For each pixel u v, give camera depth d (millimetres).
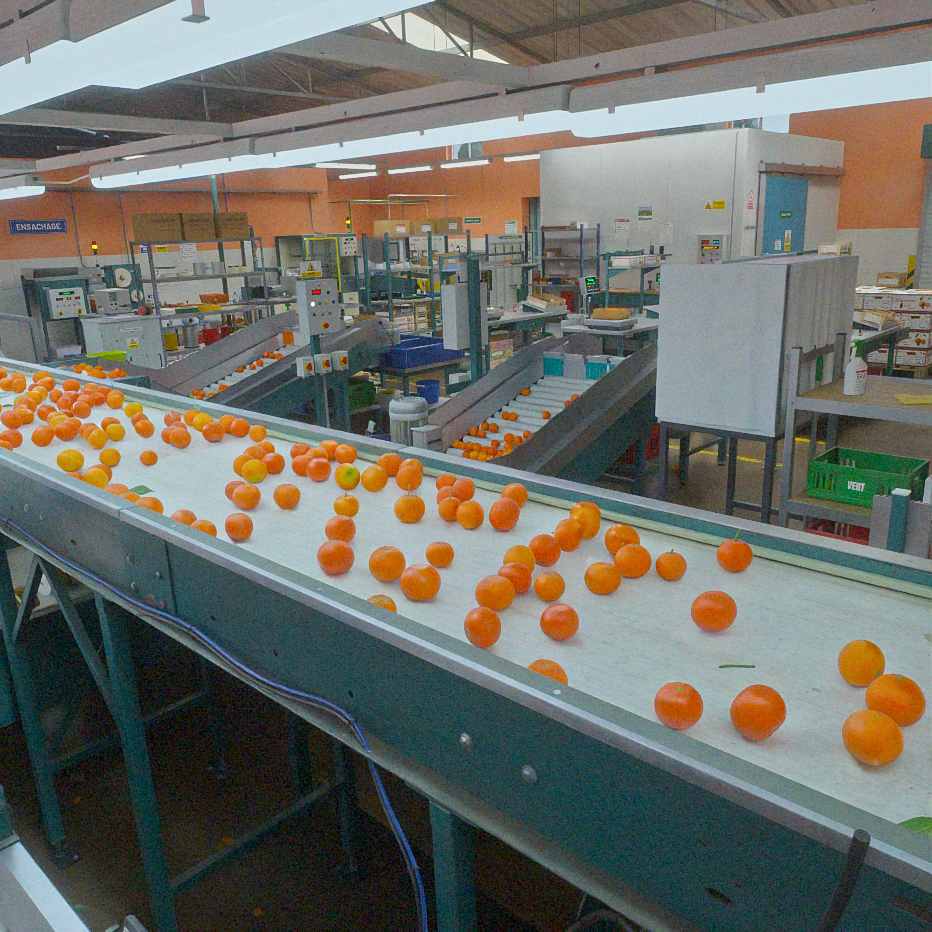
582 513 1479
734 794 719
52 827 2434
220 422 2380
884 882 683
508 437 4789
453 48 14819
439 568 1398
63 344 12603
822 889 725
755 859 767
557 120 1928
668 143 10970
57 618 2501
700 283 3754
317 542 1535
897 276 11927
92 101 20905
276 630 1287
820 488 3553
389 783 2599
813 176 11940
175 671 3553
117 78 1054
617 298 11494
